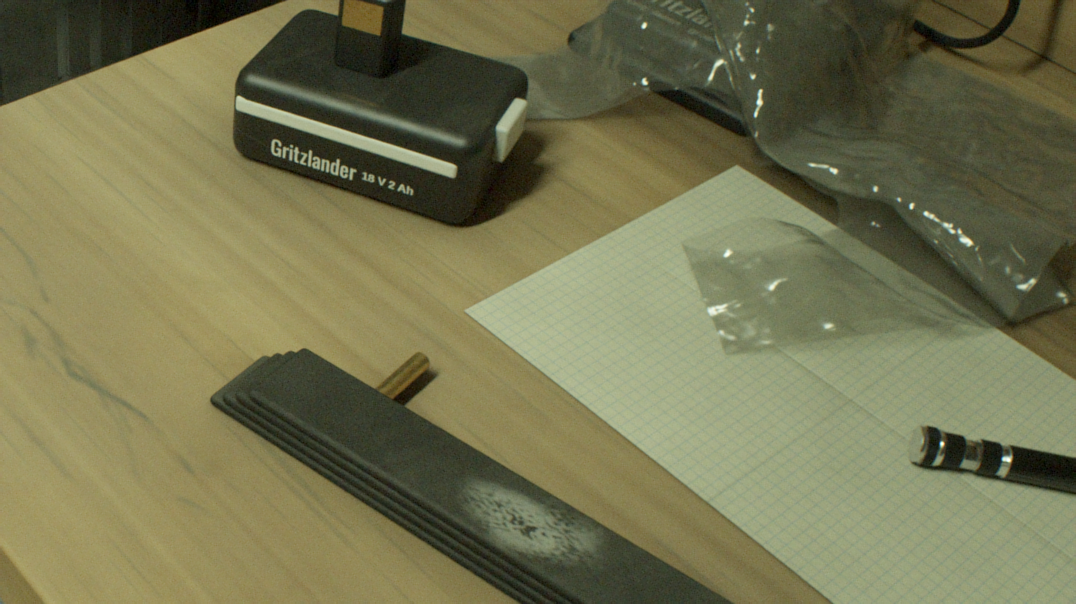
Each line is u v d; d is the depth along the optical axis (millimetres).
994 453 497
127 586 484
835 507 498
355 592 480
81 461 527
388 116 607
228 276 603
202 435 536
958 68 717
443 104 611
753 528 493
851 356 556
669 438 526
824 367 552
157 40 1403
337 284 598
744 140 670
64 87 714
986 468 499
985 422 527
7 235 627
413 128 603
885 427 527
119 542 499
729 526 495
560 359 560
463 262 606
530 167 656
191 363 565
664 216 626
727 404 538
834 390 542
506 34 744
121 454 530
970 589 468
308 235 622
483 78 626
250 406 528
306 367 532
